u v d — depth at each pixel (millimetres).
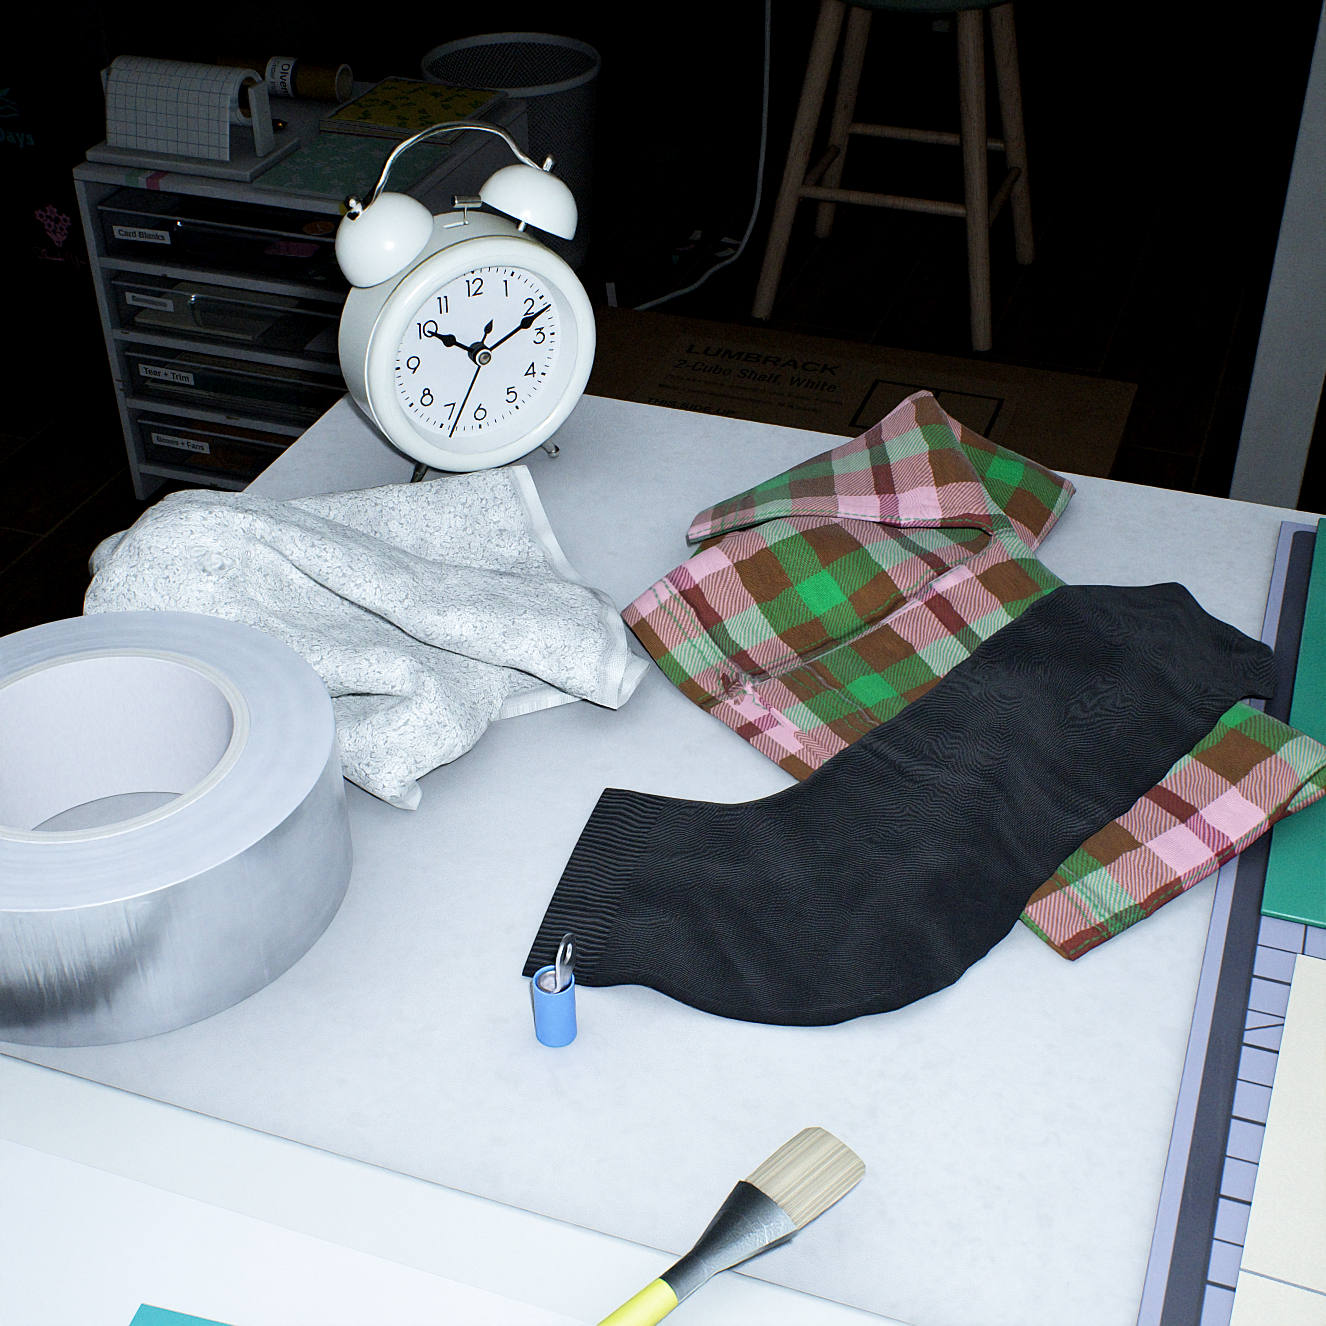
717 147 3120
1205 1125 457
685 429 752
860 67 2601
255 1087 474
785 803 558
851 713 585
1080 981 501
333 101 2114
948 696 586
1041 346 2507
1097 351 2493
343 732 560
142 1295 410
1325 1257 425
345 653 565
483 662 597
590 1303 407
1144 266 2714
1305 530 680
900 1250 432
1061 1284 424
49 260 2266
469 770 577
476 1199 431
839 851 537
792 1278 426
